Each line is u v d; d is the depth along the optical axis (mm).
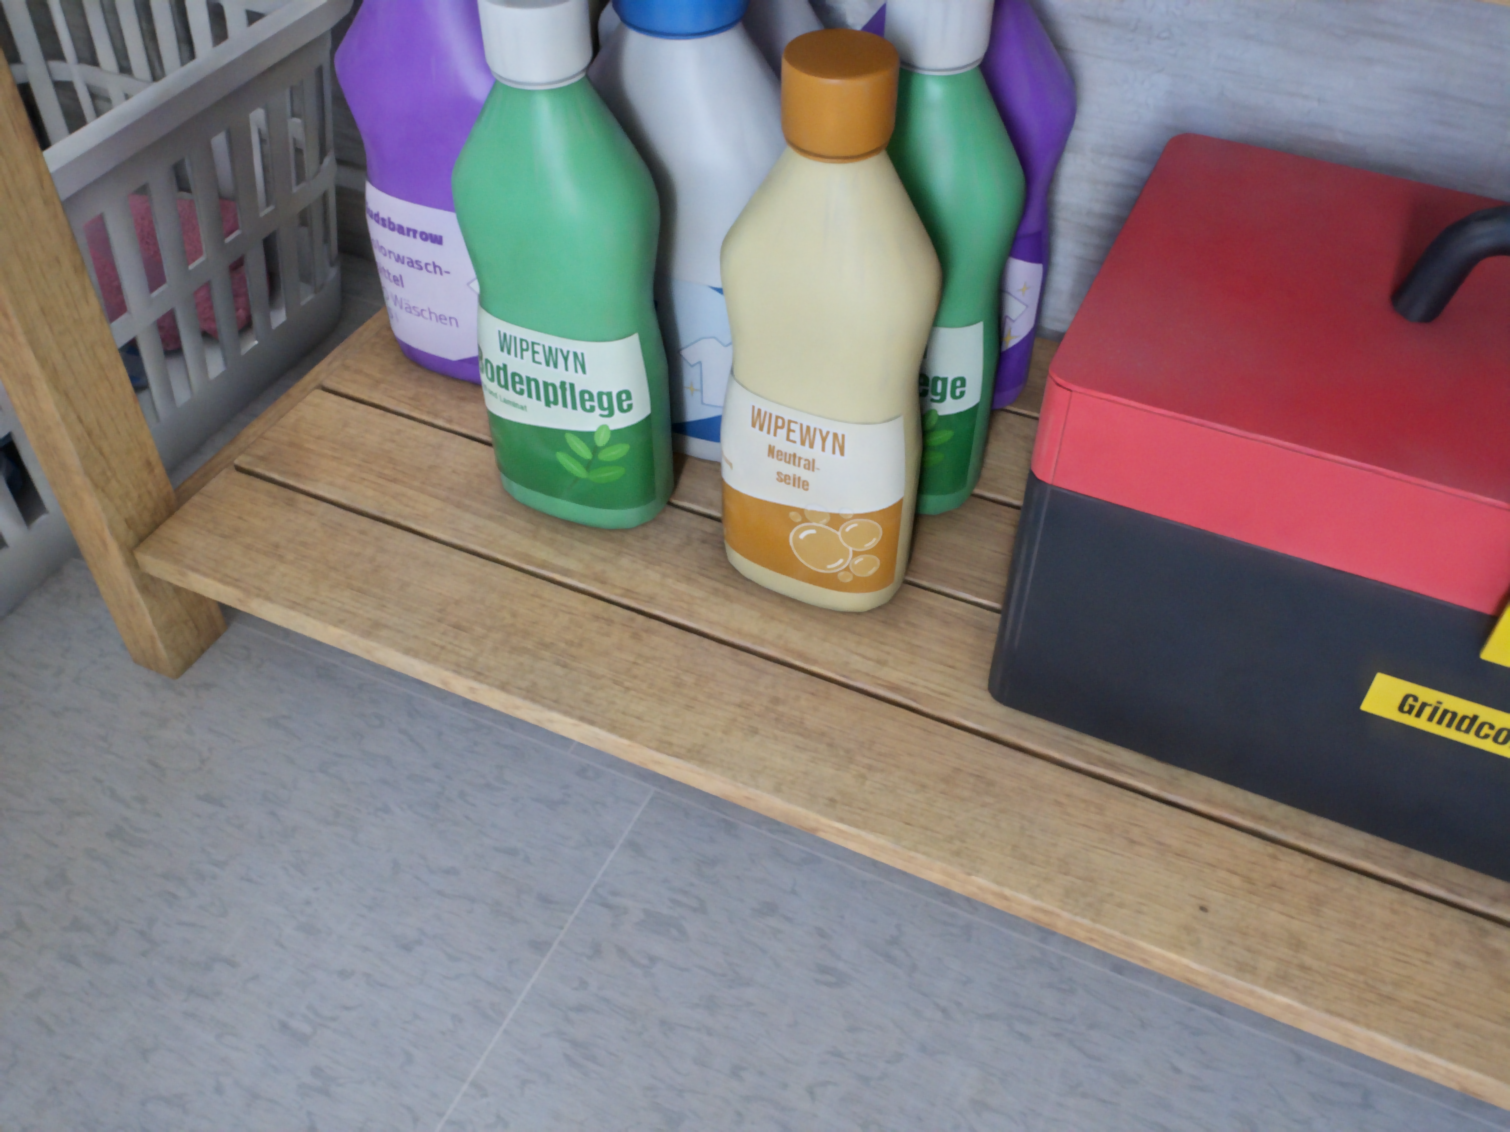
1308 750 587
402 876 704
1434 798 574
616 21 738
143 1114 619
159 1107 621
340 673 798
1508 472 484
